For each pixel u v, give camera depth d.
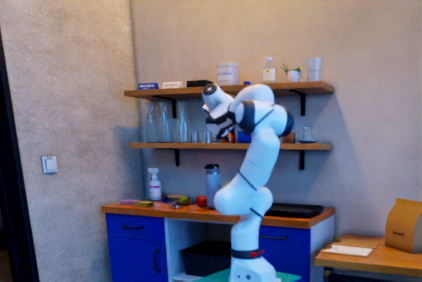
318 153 2.422
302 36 2.297
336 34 2.232
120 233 2.492
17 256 2.185
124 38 2.610
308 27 2.275
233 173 2.650
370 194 2.371
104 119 2.525
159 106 2.726
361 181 2.371
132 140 2.763
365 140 2.309
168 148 2.653
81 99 2.356
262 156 1.457
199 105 2.621
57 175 2.260
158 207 2.418
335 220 2.482
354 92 2.270
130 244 2.484
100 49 2.445
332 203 2.463
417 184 2.266
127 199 2.565
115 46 2.549
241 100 1.562
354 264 1.877
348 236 2.410
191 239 2.619
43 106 2.143
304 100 2.370
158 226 2.378
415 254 2.012
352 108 2.293
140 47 2.673
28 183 2.108
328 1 2.207
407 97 2.181
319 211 2.254
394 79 2.183
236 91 2.274
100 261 2.607
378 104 2.240
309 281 2.129
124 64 2.631
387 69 2.183
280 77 2.395
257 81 2.450
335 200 2.452
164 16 2.562
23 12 1.998
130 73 2.687
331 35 2.242
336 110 2.327
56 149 2.238
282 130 1.501
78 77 2.323
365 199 2.388
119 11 2.551
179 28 2.546
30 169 2.110
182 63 2.594
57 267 2.317
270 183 2.575
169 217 2.306
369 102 2.254
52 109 2.192
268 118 1.448
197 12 2.480
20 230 2.129
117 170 2.665
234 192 1.539
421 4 2.058
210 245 2.737
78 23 2.289
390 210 2.165
